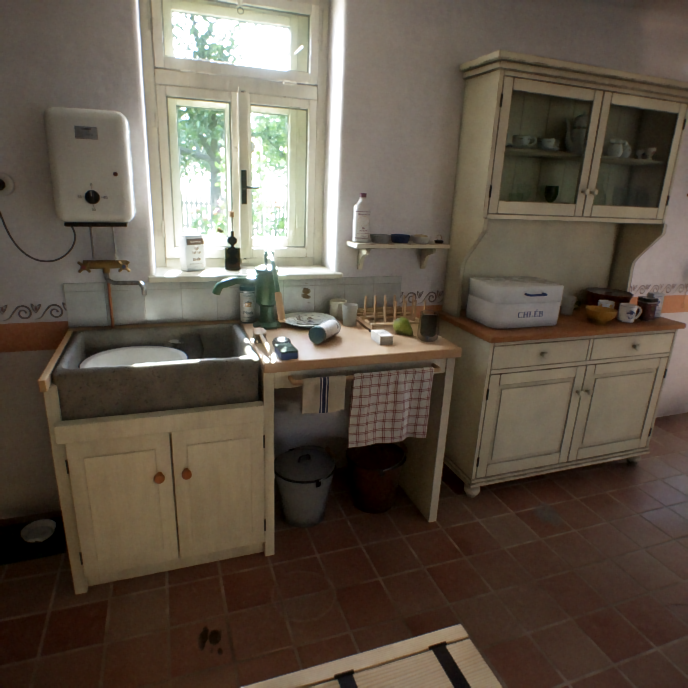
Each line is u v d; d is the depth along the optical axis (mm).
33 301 1965
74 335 1929
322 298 2370
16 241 1884
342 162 2217
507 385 2325
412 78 2209
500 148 2159
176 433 1722
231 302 2228
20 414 2073
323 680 777
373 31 2094
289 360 1775
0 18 1671
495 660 1622
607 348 2468
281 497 2197
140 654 1585
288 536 2159
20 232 1880
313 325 2137
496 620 1776
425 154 2337
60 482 1658
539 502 2476
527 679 1561
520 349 2278
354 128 2189
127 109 1879
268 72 2182
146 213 2010
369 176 2277
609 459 2714
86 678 1498
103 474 1673
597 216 2451
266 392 1816
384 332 2035
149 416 1660
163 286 2109
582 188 2370
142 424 1654
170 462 1747
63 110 1634
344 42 2074
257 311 2281
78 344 1864
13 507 2177
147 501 1756
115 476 1689
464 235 2377
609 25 2460
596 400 2557
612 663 1627
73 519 1711
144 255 2054
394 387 1927
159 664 1556
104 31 1781
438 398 2133
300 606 1801
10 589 1807
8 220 1855
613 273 2921
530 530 2266
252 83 2184
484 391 2279
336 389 1837
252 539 1961
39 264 1933
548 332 2291
